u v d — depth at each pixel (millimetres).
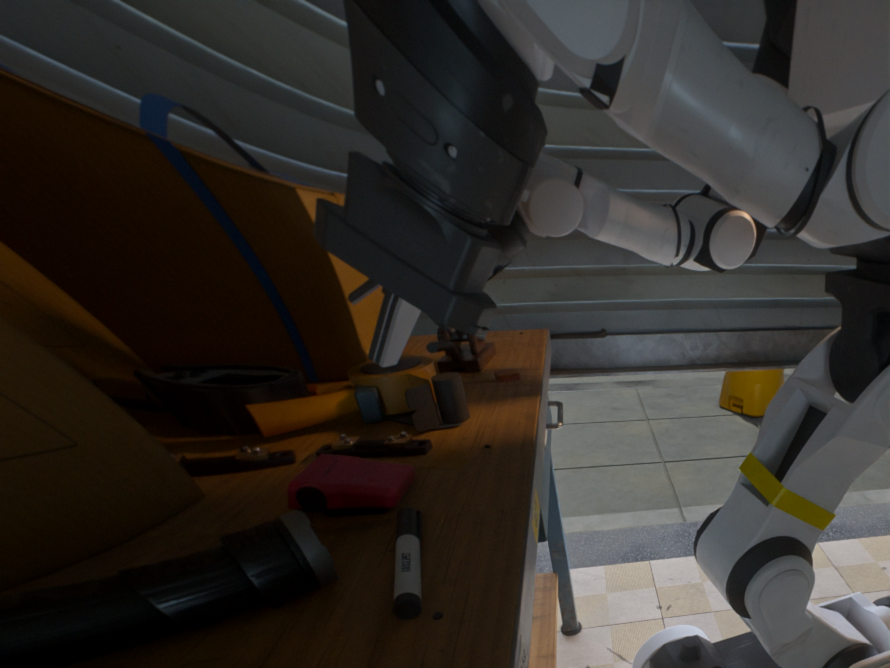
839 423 663
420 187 337
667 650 1157
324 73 976
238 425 608
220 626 345
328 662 320
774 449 783
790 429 776
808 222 378
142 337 743
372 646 333
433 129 312
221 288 721
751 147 341
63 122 664
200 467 521
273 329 749
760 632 786
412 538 408
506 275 1173
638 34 298
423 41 300
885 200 343
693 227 741
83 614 303
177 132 1005
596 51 294
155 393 603
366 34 307
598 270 1210
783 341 1380
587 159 1078
